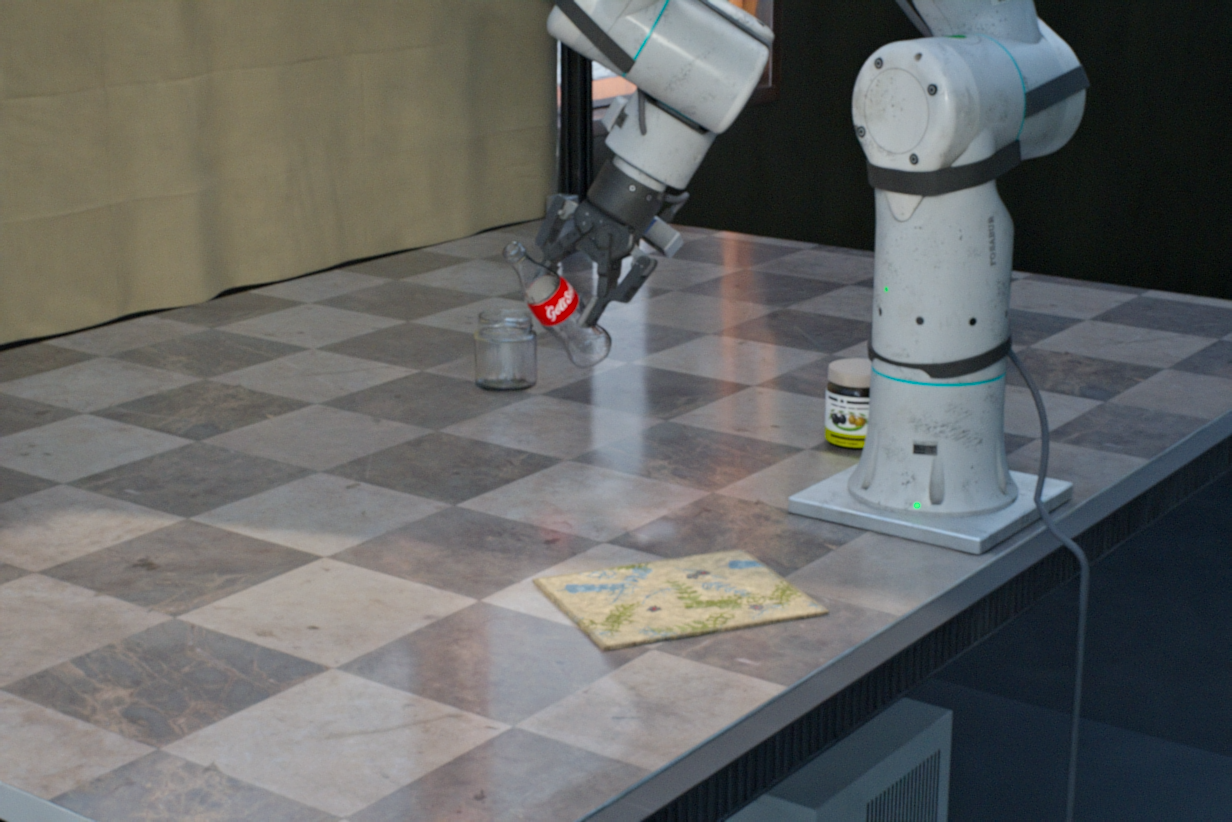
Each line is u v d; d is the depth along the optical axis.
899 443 1.883
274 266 2.884
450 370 2.425
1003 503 1.892
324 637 1.636
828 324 2.646
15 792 1.385
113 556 1.814
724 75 2.018
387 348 2.524
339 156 2.967
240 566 1.791
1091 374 2.410
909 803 2.522
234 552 1.825
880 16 4.508
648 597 1.710
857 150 4.526
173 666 1.580
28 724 1.479
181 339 2.567
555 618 1.675
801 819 2.336
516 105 3.260
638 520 1.909
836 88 4.409
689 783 1.396
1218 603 4.134
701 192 4.061
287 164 2.867
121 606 1.700
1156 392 2.335
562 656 1.600
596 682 1.552
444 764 1.417
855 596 1.723
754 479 2.027
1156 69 5.798
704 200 4.074
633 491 1.991
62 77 2.532
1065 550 1.871
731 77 2.019
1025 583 1.805
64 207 2.568
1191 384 2.368
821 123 4.384
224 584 1.749
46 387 2.351
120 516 1.918
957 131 1.769
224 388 2.347
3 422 2.215
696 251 3.090
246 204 2.837
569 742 1.451
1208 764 2.895
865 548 1.836
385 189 3.050
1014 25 1.847
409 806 1.357
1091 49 5.424
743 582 1.744
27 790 1.379
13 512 1.929
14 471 2.049
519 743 1.449
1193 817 2.741
